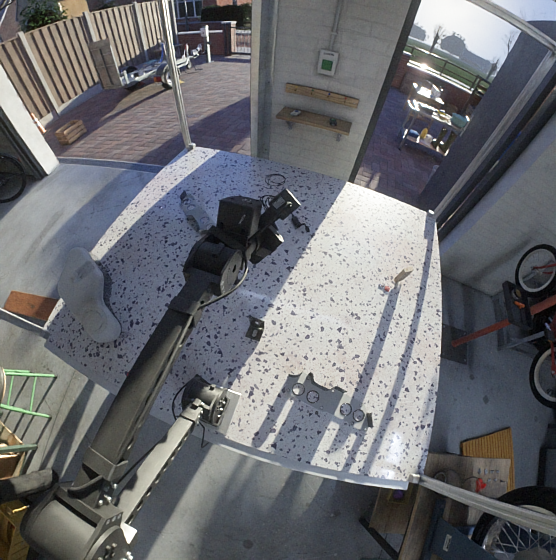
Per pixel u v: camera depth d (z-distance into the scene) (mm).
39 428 1011
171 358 229
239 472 1132
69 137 2328
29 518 94
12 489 566
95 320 602
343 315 821
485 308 1802
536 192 924
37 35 1569
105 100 3211
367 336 795
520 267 1250
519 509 244
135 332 714
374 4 527
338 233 987
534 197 955
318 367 733
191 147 1184
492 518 515
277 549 934
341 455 617
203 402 475
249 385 688
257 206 354
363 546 960
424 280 931
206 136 2507
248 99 3166
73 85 2844
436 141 2631
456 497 405
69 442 1027
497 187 1114
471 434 1305
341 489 1130
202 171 1097
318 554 931
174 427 380
